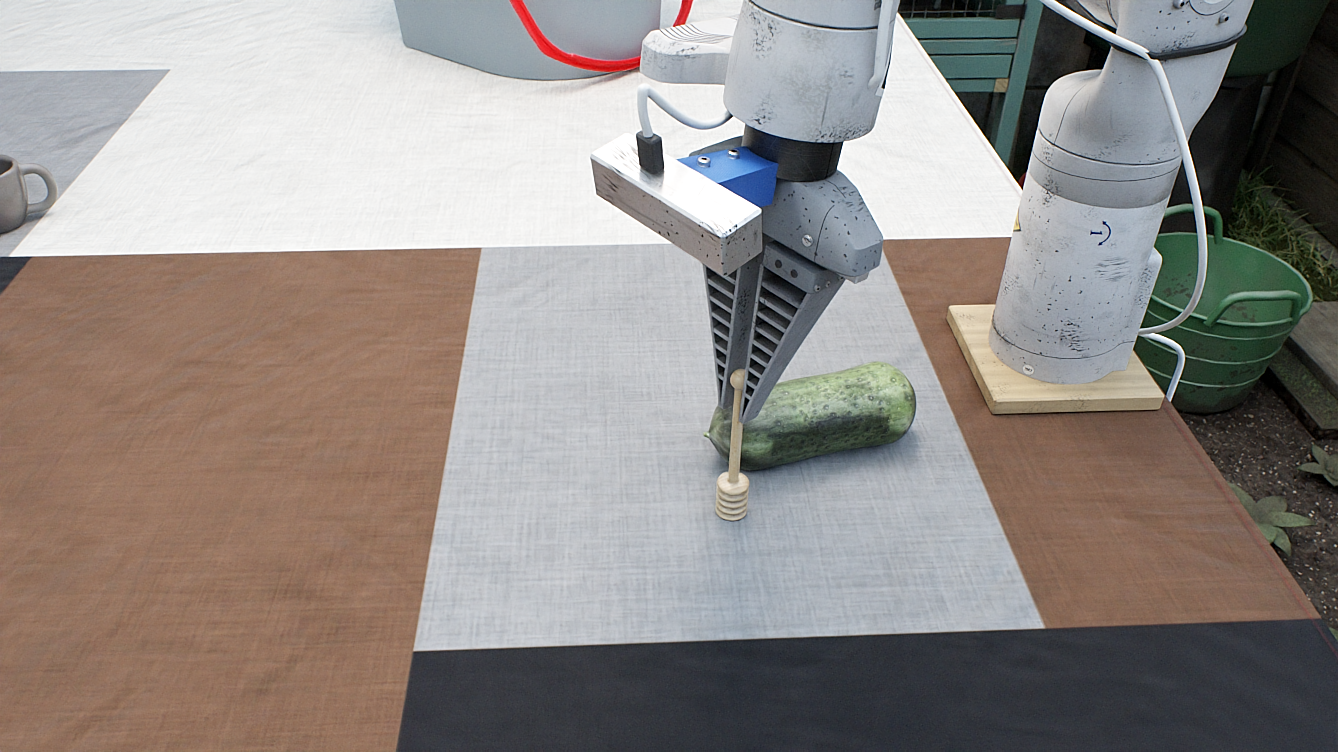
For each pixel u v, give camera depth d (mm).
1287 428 1933
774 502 680
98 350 810
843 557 642
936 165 1075
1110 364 763
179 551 643
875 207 1002
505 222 974
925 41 1990
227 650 584
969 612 608
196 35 1367
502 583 624
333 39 1358
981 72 2032
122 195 1013
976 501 682
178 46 1335
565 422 744
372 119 1158
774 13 463
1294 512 1763
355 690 563
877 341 825
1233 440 1906
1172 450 723
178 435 730
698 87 1237
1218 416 1959
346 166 1065
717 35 524
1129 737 543
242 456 713
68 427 736
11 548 644
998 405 747
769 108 480
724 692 564
